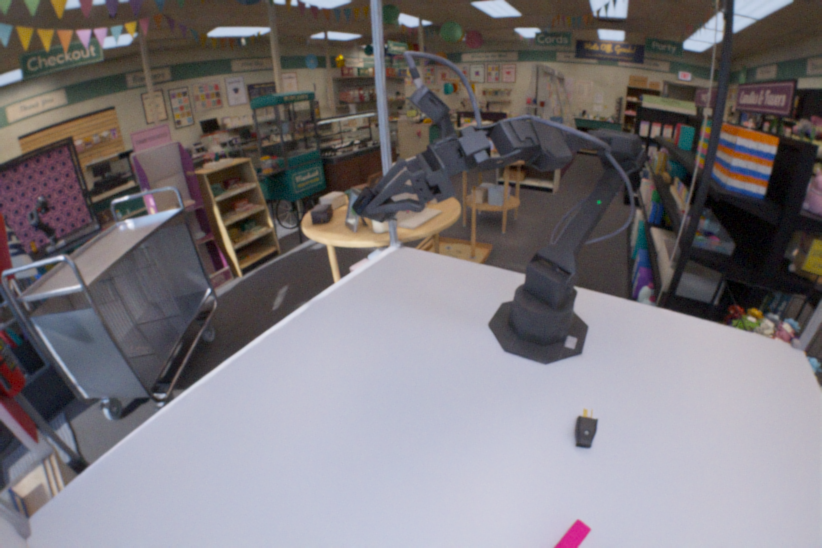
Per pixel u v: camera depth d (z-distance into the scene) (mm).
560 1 3865
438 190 398
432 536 349
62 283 1022
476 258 2867
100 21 1977
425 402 539
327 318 746
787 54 2840
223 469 414
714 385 505
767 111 1005
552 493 388
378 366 614
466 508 380
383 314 754
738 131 903
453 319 731
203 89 4895
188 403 518
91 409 1407
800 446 349
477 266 932
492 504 383
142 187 2051
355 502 389
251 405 526
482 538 344
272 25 2776
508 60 7834
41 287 1001
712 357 566
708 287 1318
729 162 988
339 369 608
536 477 411
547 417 498
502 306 749
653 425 457
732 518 297
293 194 3115
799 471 314
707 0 2512
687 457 396
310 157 3181
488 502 386
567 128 419
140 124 4098
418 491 404
